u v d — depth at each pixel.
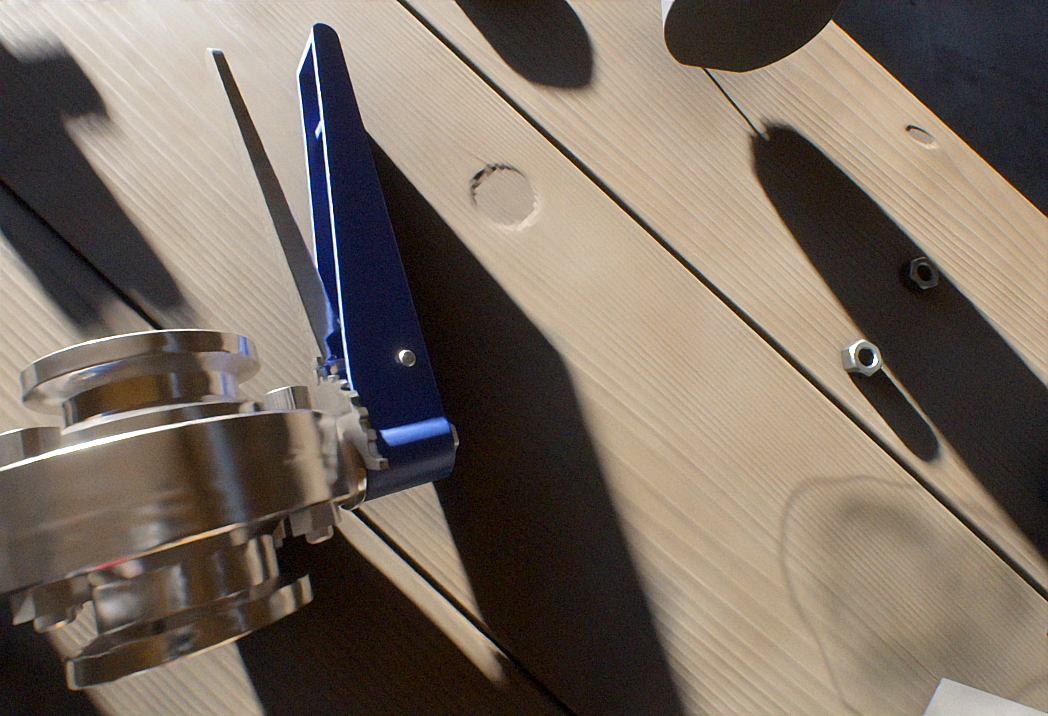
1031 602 0.223
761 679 0.198
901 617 0.212
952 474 0.229
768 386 0.222
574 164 0.230
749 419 0.217
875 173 0.254
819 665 0.202
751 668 0.198
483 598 0.186
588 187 0.226
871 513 0.218
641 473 0.205
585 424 0.205
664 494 0.205
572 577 0.193
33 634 0.162
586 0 0.244
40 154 0.190
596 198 0.225
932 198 0.257
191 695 0.166
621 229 0.224
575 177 0.225
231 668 0.169
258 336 0.190
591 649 0.189
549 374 0.206
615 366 0.212
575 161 0.228
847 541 0.214
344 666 0.175
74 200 0.189
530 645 0.186
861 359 0.232
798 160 0.248
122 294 0.198
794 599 0.206
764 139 0.247
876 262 0.244
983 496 0.229
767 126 0.248
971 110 1.384
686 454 0.210
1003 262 0.257
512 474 0.196
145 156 0.196
